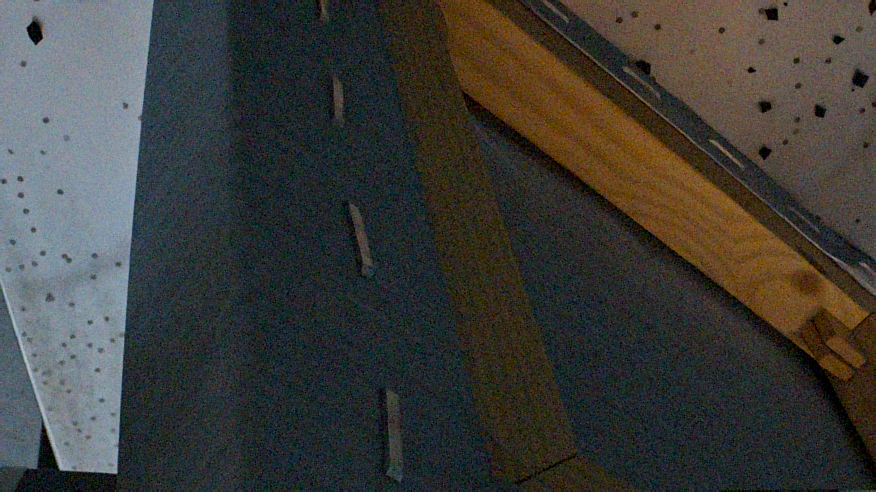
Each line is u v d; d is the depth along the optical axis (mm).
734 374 253
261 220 111
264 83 131
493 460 112
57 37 257
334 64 150
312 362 101
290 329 102
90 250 286
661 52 290
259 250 107
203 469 90
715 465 211
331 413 98
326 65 148
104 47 261
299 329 103
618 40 286
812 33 295
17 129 266
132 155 276
